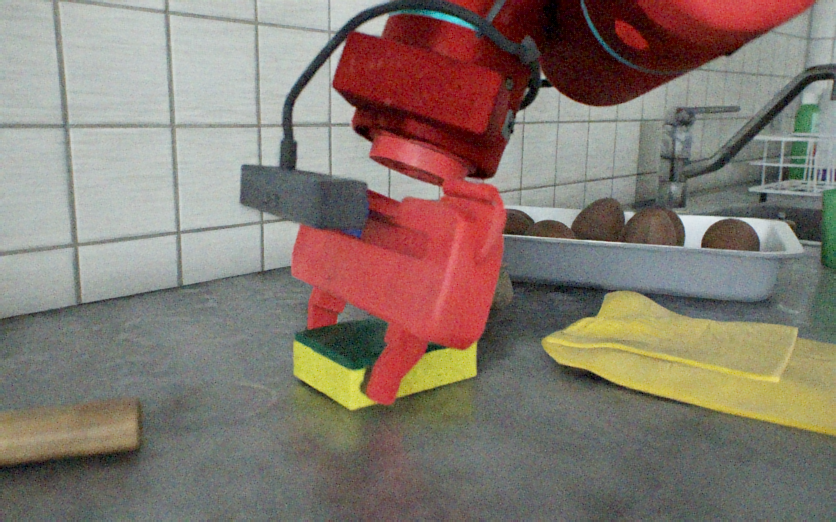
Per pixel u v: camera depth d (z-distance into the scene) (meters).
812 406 0.487
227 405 0.485
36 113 0.664
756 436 0.456
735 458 0.427
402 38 0.480
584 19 0.457
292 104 0.483
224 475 0.396
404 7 0.461
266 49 0.830
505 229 0.872
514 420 0.469
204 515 0.358
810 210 1.478
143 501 0.370
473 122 0.445
